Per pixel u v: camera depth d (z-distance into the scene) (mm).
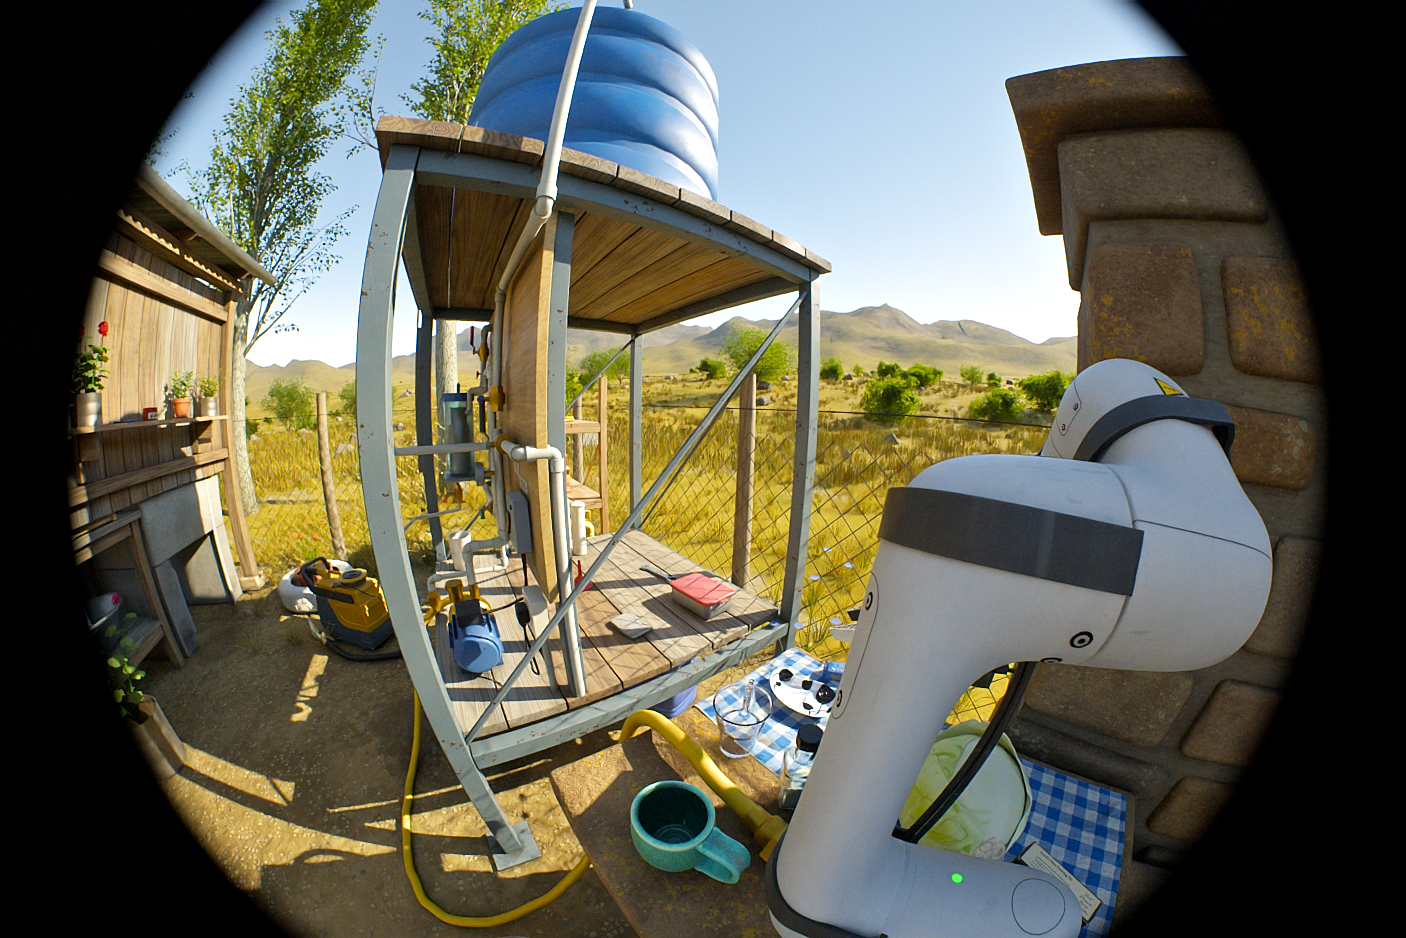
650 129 689
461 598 839
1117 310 245
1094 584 65
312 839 315
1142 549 58
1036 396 14469
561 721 666
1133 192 180
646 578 1380
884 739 89
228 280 951
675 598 1198
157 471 529
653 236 808
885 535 122
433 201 515
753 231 770
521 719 632
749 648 1007
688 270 1051
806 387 1023
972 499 91
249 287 2084
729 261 968
